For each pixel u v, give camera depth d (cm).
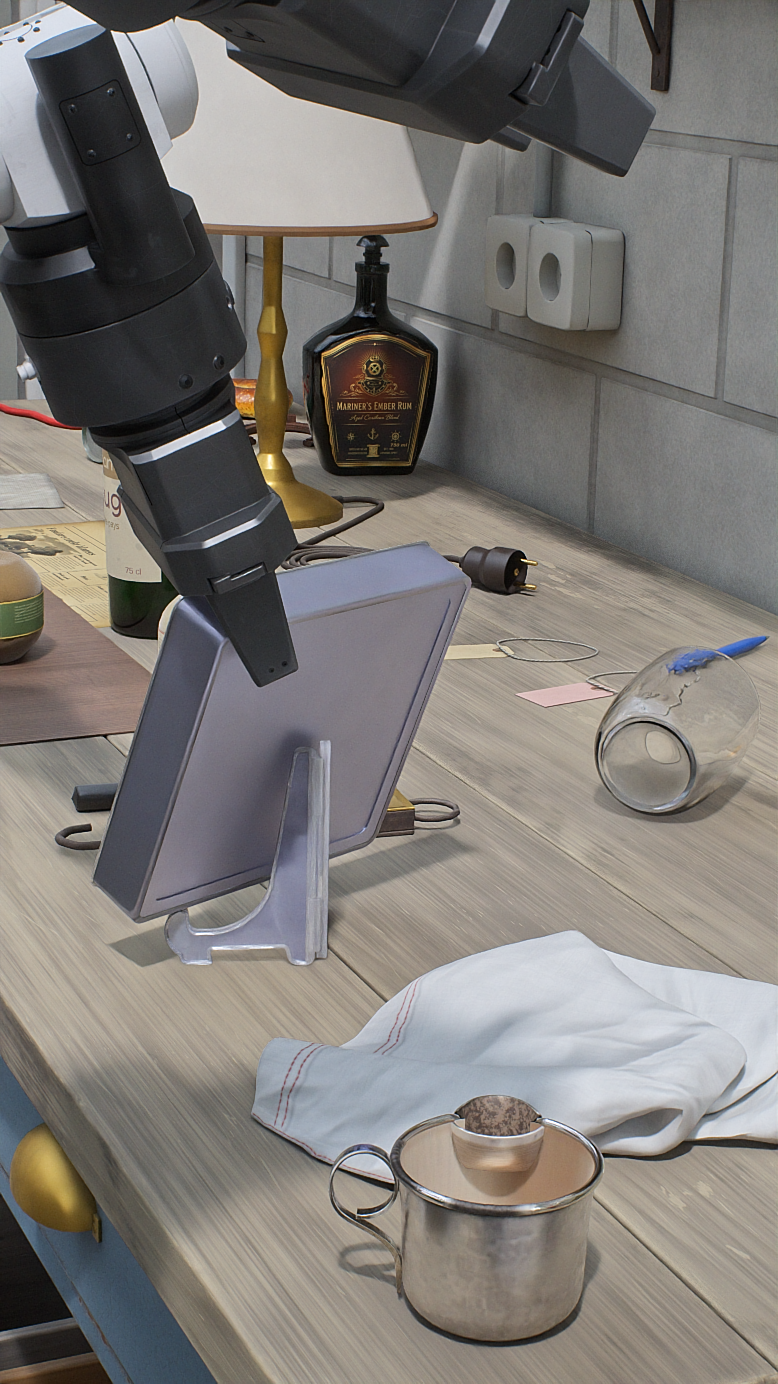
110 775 145.2
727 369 190.9
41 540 204.3
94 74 91.5
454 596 117.7
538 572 197.8
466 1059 103.7
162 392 99.4
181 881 115.5
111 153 92.8
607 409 209.2
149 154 93.8
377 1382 83.2
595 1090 97.5
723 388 192.0
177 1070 106.5
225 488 101.9
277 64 63.1
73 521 211.7
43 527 209.0
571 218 211.9
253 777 114.7
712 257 191.4
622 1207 95.6
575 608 186.7
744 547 191.1
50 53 91.3
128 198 93.6
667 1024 104.6
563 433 217.0
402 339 230.6
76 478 229.6
